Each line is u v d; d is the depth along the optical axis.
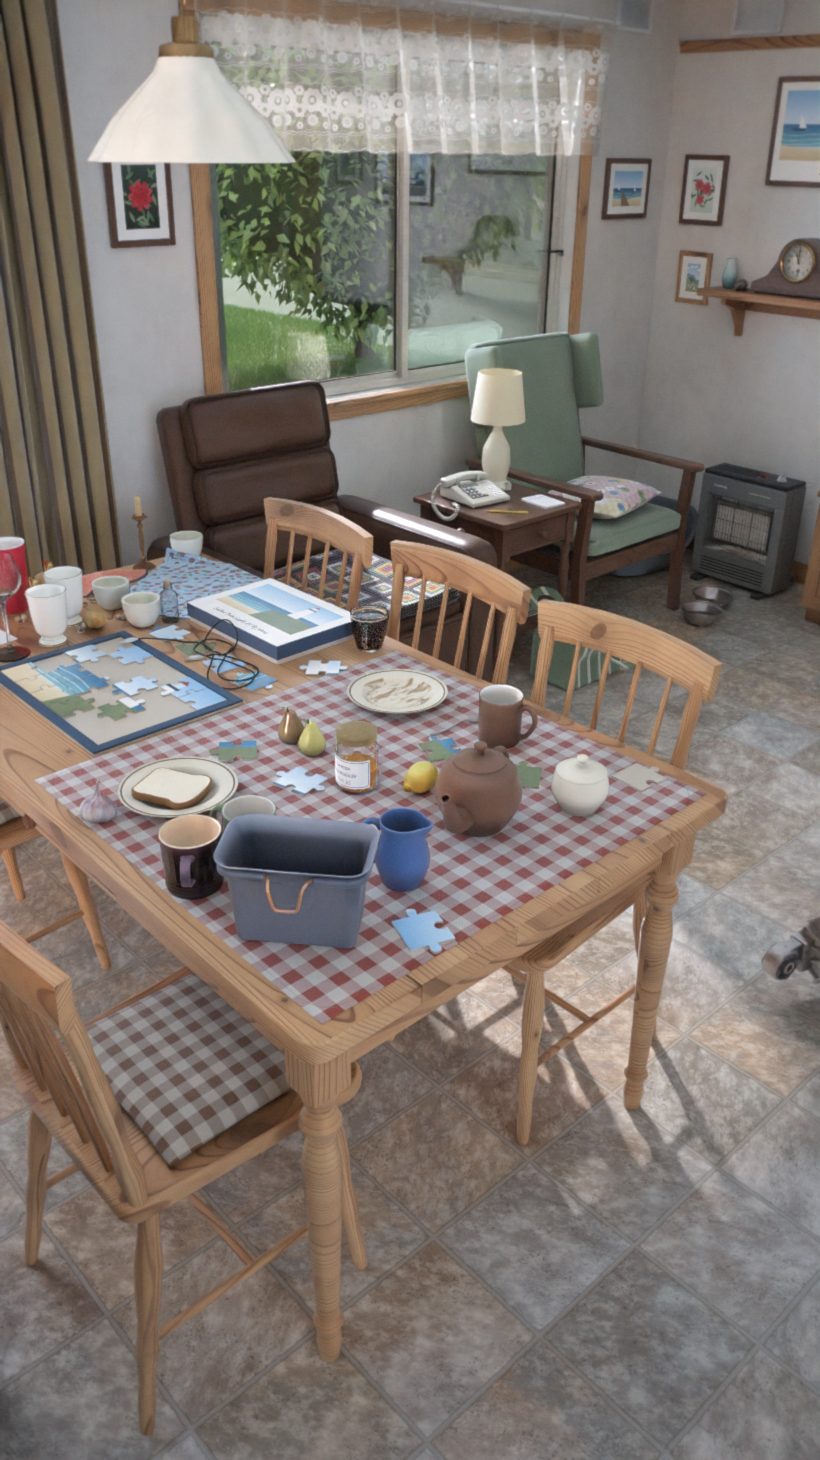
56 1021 1.250
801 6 4.234
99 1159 1.559
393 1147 2.150
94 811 1.757
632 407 5.313
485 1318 1.833
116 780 1.904
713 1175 2.098
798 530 4.764
